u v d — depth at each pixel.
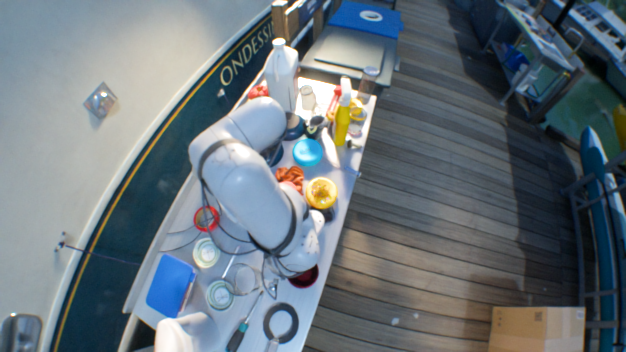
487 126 2.048
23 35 0.249
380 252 1.460
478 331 1.137
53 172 0.472
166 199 1.112
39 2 0.249
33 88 0.339
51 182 0.469
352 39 1.226
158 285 0.516
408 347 1.141
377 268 1.408
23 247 0.367
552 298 1.150
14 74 0.266
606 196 0.986
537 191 1.651
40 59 0.330
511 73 2.166
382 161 1.814
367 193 1.678
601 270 0.886
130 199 0.858
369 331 1.210
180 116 1.050
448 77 2.425
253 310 0.551
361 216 1.589
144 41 0.682
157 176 1.005
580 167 1.792
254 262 0.625
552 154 1.880
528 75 1.783
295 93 0.871
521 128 2.054
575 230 1.414
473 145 1.909
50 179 0.464
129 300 0.510
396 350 1.138
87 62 0.491
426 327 1.196
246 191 0.236
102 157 0.668
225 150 0.245
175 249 0.633
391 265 1.414
